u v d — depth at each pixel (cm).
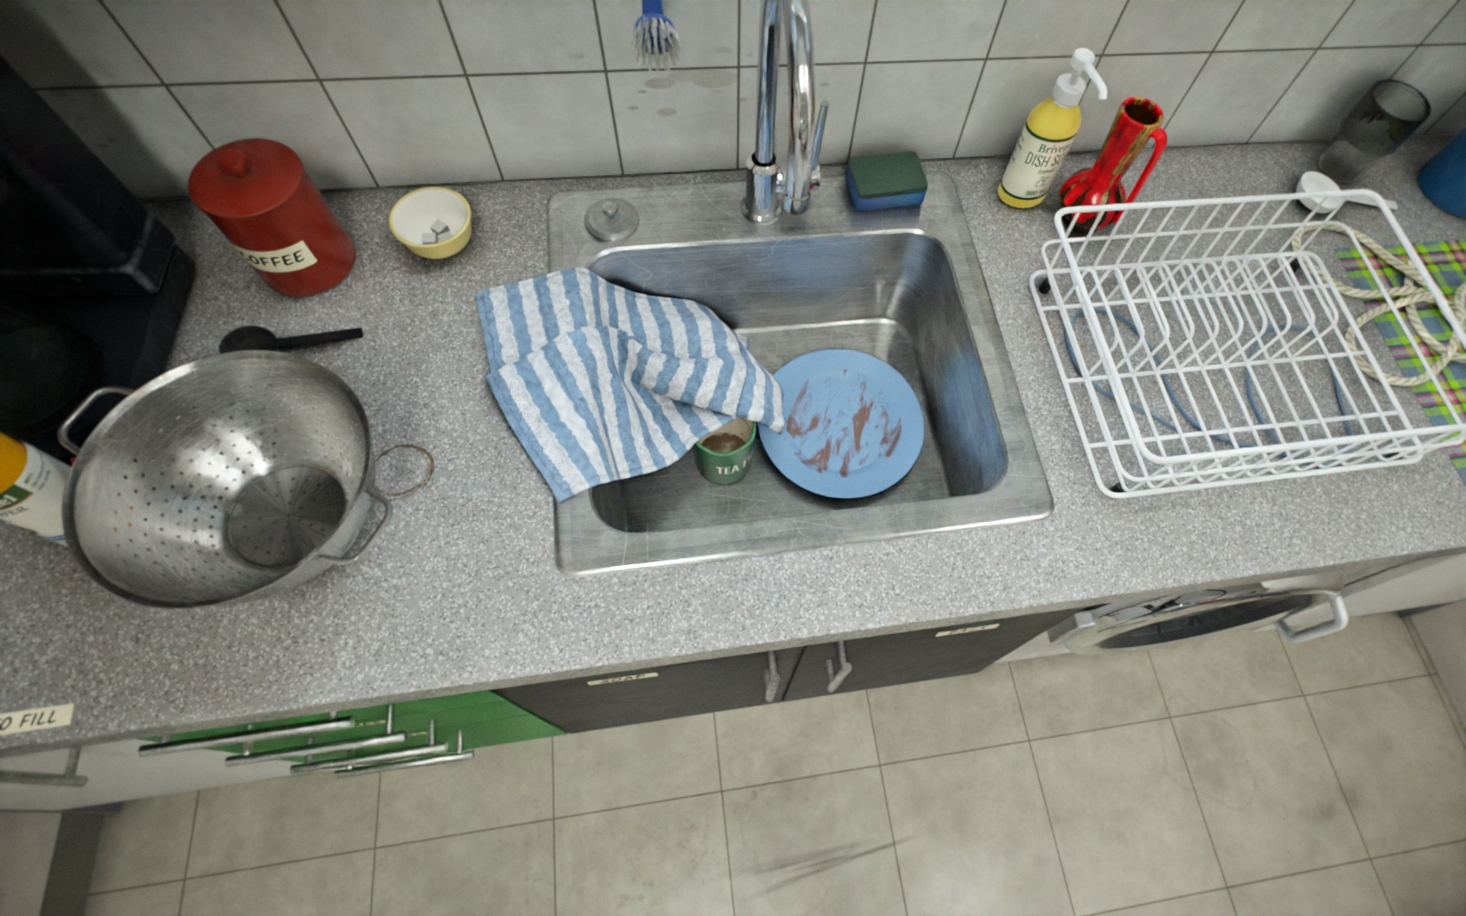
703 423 91.7
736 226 95.8
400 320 86.3
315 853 141.9
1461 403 93.7
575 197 95.5
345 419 73.3
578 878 143.7
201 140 84.5
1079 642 126.9
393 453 79.5
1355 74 101.6
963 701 163.4
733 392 91.7
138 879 137.9
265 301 85.9
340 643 71.1
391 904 139.5
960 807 154.4
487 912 140.2
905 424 103.7
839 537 79.3
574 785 150.3
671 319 97.5
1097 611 120.1
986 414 89.4
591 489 79.7
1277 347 95.2
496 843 145.0
